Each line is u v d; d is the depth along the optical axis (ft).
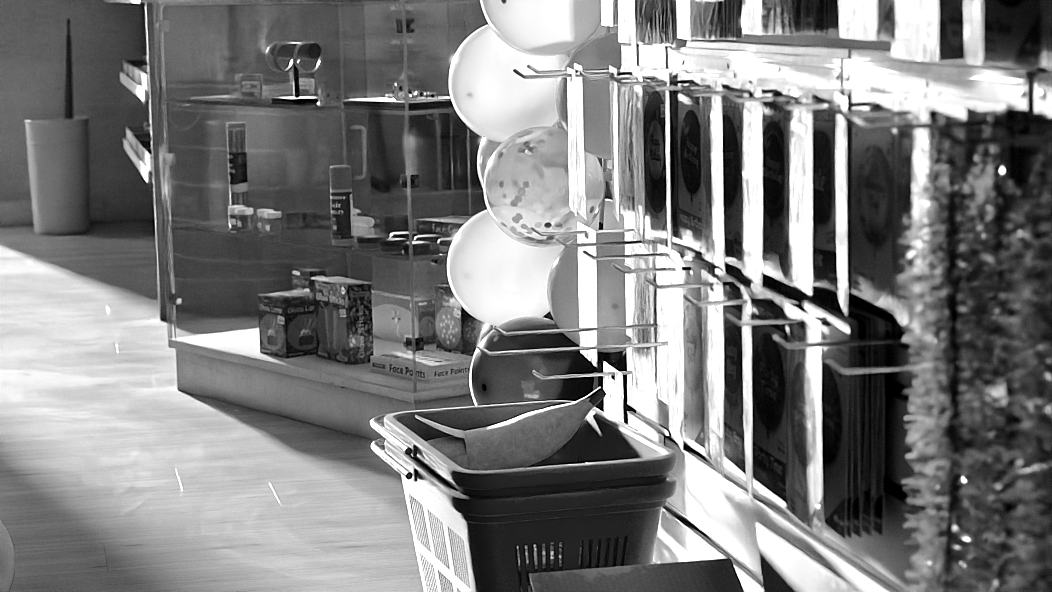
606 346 9.184
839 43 7.738
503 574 9.024
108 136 30.675
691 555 9.849
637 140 9.340
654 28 9.615
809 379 7.447
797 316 7.581
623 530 9.125
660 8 9.636
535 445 9.938
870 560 7.696
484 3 11.771
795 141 7.456
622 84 8.810
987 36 6.140
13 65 30.304
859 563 7.927
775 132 7.930
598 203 12.067
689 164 8.950
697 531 9.800
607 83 11.593
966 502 5.863
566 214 12.992
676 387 8.950
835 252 7.313
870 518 7.415
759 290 8.135
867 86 7.378
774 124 7.940
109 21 30.490
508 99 12.120
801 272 7.418
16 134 30.422
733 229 8.375
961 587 5.889
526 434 9.933
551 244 12.094
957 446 5.861
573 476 8.966
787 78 8.114
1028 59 5.882
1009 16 5.983
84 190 29.362
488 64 12.122
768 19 7.890
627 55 10.480
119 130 30.695
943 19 6.361
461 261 12.426
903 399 7.320
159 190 21.097
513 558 9.018
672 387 9.072
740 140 8.129
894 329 7.350
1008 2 5.984
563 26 11.641
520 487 8.939
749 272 8.020
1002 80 6.434
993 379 5.854
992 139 5.229
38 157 29.121
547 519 9.017
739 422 8.475
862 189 7.101
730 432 8.596
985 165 5.952
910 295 5.982
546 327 12.210
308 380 15.953
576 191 9.643
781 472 7.977
